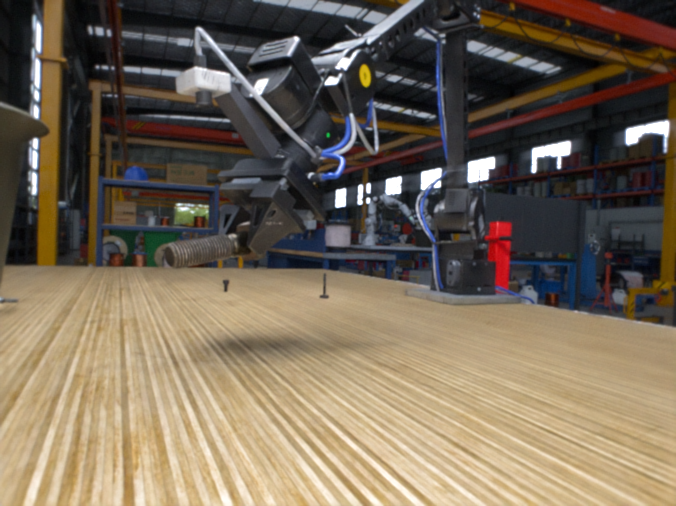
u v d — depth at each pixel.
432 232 6.447
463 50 0.903
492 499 0.208
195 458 0.237
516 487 0.220
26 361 0.400
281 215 0.455
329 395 0.343
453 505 0.203
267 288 1.074
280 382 0.370
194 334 0.539
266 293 0.974
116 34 6.738
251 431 0.274
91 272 1.329
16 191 0.588
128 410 0.298
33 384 0.341
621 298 7.539
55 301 0.751
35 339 0.483
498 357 0.480
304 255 4.333
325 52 0.570
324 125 0.516
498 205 5.173
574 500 0.209
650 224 16.006
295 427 0.282
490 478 0.227
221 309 0.735
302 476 0.223
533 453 0.257
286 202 0.451
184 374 0.382
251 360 0.434
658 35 5.604
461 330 0.627
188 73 0.431
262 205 0.454
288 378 0.382
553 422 0.304
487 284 0.955
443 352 0.494
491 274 0.958
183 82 0.438
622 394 0.368
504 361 0.464
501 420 0.305
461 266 0.931
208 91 0.444
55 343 0.469
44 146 4.639
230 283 1.159
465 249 0.955
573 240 5.609
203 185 4.940
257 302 0.831
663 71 8.074
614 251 17.200
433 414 0.312
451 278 0.936
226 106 0.470
